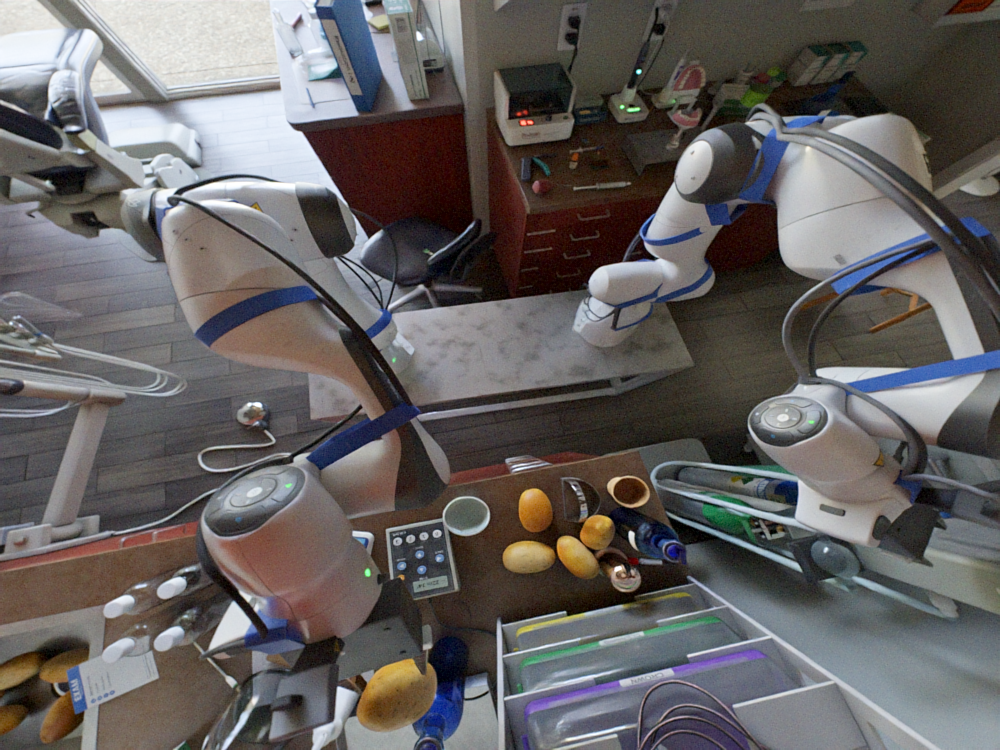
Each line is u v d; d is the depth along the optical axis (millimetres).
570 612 648
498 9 868
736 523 840
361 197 1550
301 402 1685
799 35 1108
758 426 362
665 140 1037
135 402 1681
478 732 585
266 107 2410
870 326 1842
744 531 847
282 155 2253
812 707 367
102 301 1873
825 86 1201
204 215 277
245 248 285
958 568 457
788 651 436
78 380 1333
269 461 310
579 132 1117
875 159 226
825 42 1146
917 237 292
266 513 238
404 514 705
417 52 1059
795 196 352
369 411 330
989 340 271
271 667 617
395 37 1011
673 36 1042
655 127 1126
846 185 317
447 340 1049
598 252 1386
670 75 1162
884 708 569
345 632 284
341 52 995
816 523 376
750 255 1693
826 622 797
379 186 1506
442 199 1653
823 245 339
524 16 924
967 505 315
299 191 361
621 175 1053
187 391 1701
